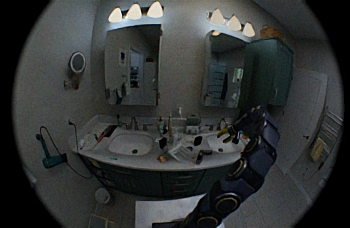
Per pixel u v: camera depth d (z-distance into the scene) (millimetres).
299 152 668
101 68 770
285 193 485
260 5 499
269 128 141
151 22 662
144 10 579
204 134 955
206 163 612
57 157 265
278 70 526
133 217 573
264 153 113
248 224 369
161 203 384
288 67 519
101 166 577
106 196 704
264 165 104
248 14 611
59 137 366
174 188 754
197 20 680
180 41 761
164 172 608
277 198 506
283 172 879
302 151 608
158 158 612
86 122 751
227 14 641
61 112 415
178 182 701
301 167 541
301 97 772
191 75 890
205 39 762
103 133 741
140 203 360
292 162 756
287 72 540
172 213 327
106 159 534
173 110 1012
